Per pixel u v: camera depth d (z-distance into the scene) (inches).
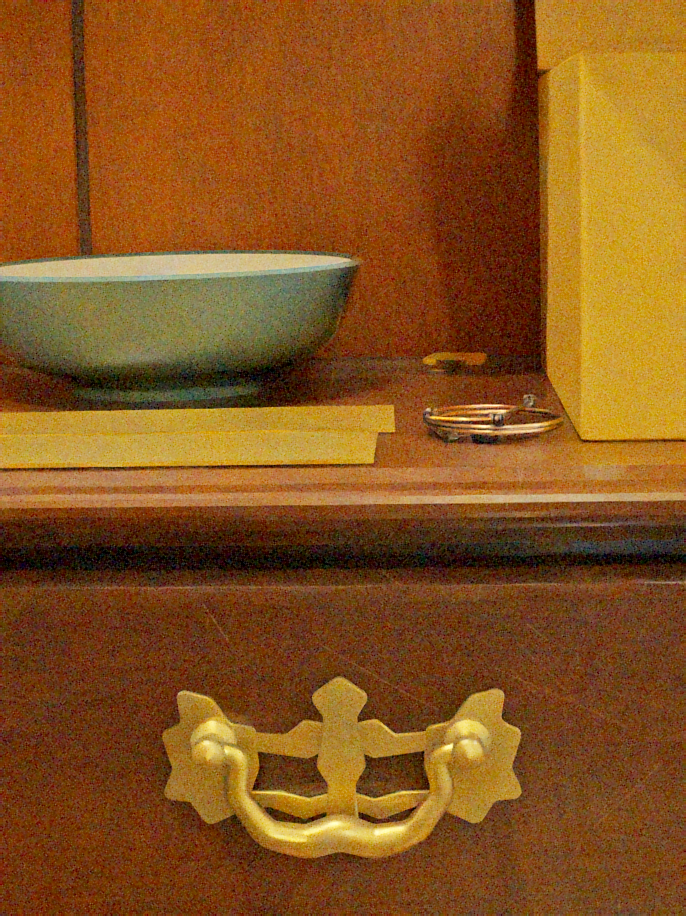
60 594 17.92
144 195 26.76
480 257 26.66
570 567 17.74
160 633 17.93
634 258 18.18
